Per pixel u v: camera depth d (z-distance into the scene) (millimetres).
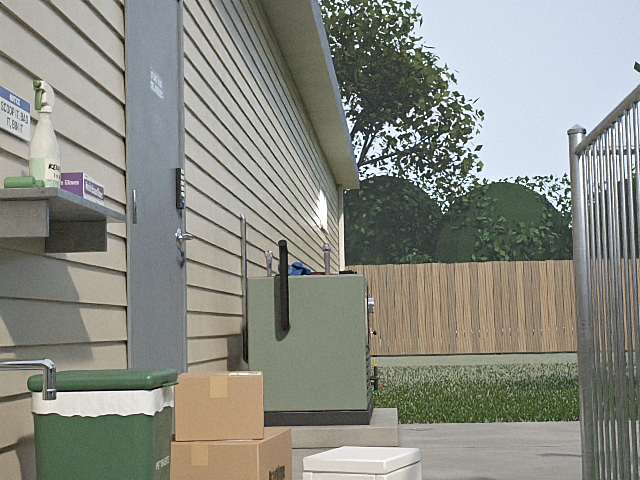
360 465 2988
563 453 4963
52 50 2994
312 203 12516
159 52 4342
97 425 2432
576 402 8030
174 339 4479
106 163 3527
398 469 3066
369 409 5603
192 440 3080
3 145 2569
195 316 5011
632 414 2458
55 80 2987
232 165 6279
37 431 2448
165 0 4489
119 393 2430
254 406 3096
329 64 10308
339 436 5384
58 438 2437
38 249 2801
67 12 3115
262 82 7909
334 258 16806
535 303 21233
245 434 3089
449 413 7058
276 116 8788
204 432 3082
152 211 4135
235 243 6324
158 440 2508
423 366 15663
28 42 2788
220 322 5706
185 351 4644
